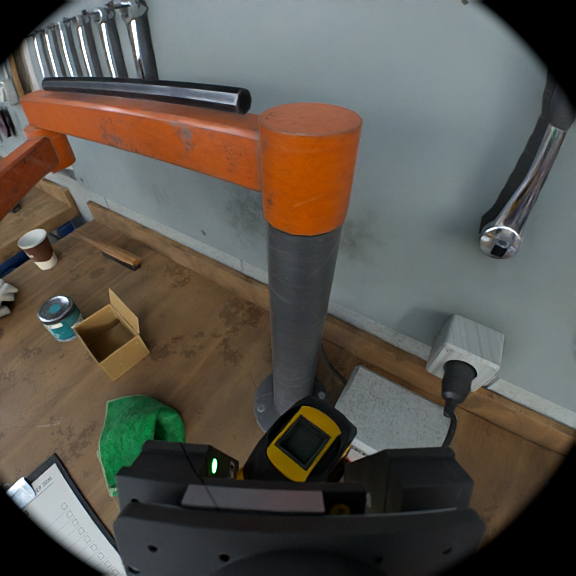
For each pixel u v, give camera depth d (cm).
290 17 27.1
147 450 10.5
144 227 77.5
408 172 30.8
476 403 46.1
